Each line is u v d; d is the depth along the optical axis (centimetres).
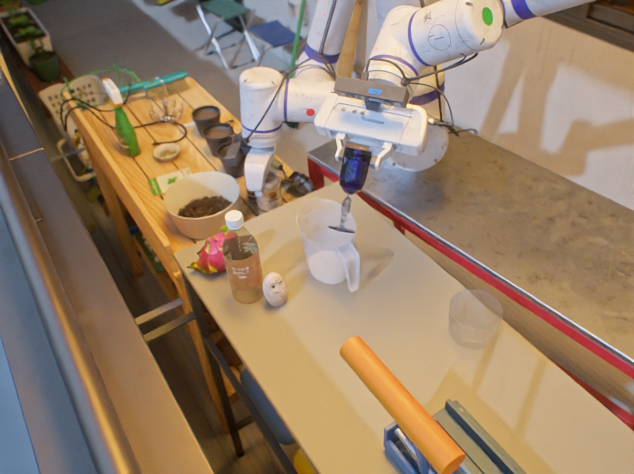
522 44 224.4
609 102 202.4
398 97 94.0
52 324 77.7
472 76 254.6
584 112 212.8
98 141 175.2
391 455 92.5
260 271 116.0
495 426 96.4
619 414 174.8
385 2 115.1
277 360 108.6
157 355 225.8
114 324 90.4
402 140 97.6
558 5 94.3
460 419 95.2
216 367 159.8
